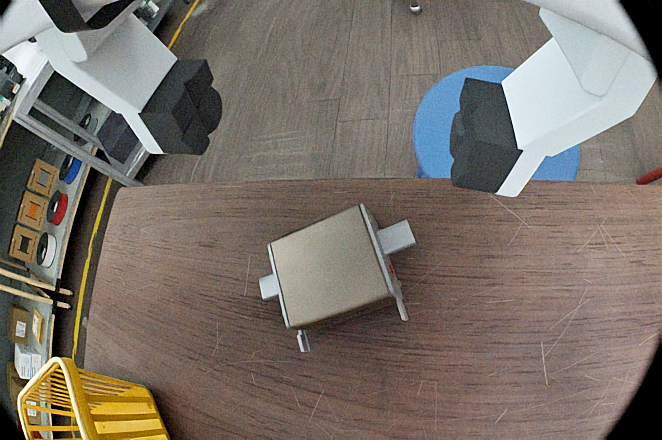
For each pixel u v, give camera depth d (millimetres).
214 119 78
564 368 110
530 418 108
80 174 1542
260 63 1431
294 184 204
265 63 1417
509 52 964
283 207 201
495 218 150
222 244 210
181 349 195
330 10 1397
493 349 130
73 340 1367
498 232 147
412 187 174
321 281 144
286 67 1349
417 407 133
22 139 1613
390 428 134
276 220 200
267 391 164
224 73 1518
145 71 61
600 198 127
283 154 1181
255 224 205
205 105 74
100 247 1476
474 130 51
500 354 127
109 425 194
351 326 161
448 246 156
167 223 238
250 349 177
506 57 963
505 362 125
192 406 177
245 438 158
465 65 1018
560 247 131
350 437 139
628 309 102
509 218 147
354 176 1040
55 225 1516
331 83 1215
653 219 106
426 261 158
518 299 133
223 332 188
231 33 1655
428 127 502
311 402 154
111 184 1618
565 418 99
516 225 145
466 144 56
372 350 153
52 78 1773
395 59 1141
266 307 183
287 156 1170
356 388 148
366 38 1237
